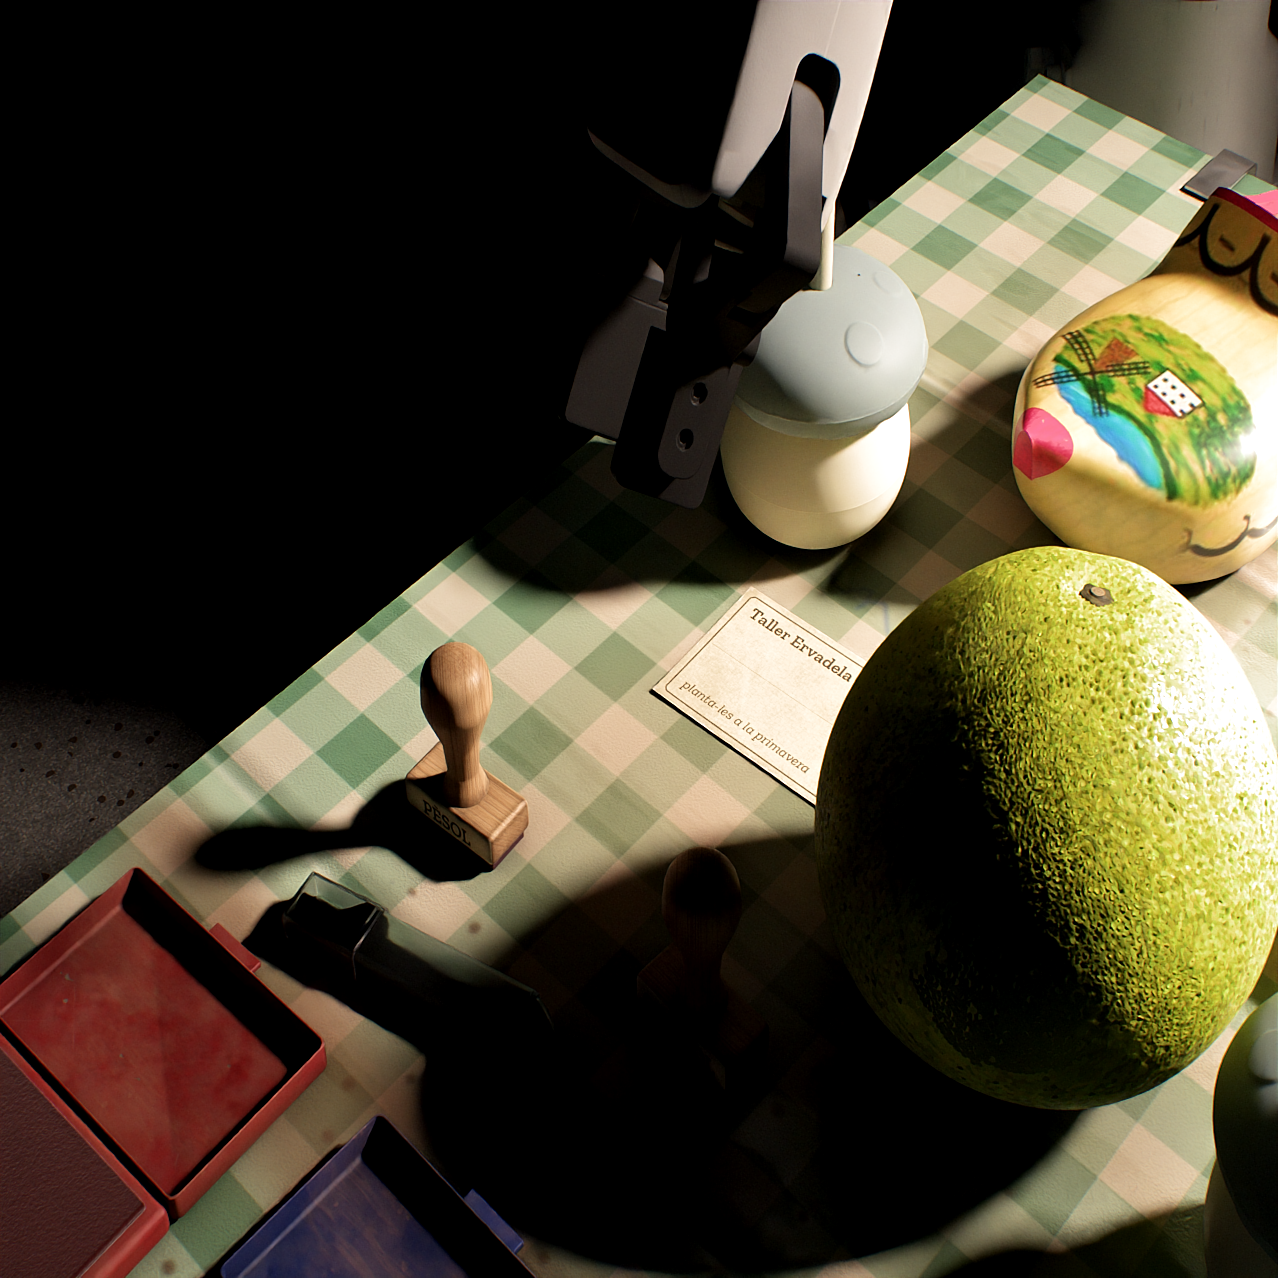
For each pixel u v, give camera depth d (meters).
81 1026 0.659
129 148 2.468
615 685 0.757
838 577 0.792
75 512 2.012
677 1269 0.595
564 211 2.341
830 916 0.603
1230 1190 0.525
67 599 1.929
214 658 1.864
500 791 0.701
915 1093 0.632
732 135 0.538
